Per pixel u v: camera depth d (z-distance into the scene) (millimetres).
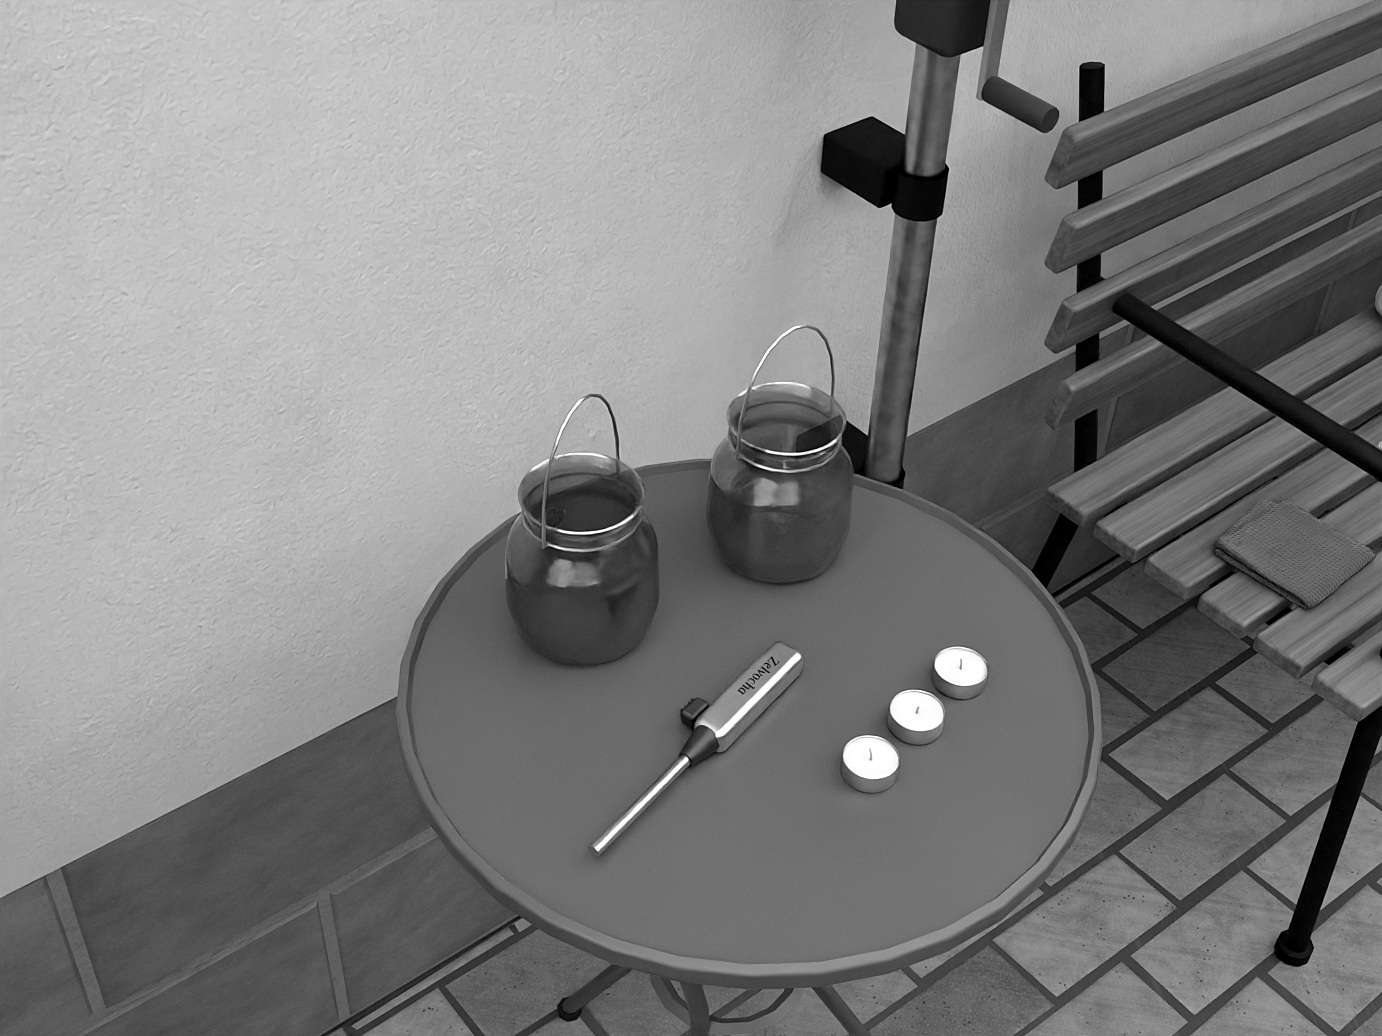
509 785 1165
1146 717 2196
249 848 1575
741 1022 1424
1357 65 2104
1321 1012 1877
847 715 1223
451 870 1799
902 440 1680
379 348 1352
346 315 1314
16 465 1199
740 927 1084
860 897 1105
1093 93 1662
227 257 1218
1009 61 1664
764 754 1193
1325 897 1993
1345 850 2045
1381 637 1673
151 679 1386
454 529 1519
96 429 1225
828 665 1259
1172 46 1828
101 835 1445
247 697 1467
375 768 1629
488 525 1545
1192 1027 1858
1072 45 1715
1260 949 1936
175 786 1470
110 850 1462
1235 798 2101
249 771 1522
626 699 1227
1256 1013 1872
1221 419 1928
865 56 1529
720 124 1460
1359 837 2060
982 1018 1856
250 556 1383
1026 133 1745
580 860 1119
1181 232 2050
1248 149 1779
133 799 1446
